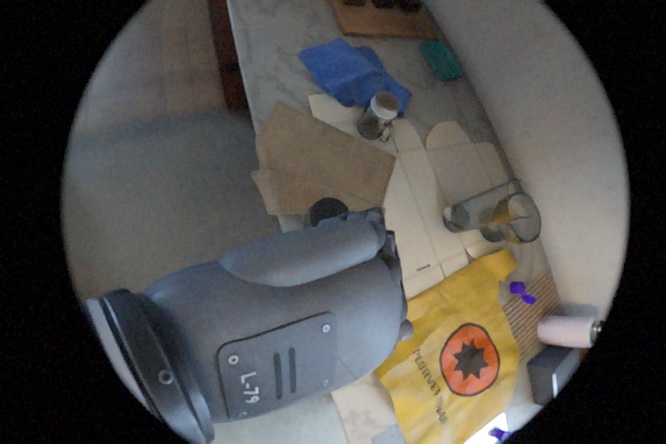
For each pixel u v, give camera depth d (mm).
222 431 852
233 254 82
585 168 454
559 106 473
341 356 89
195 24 1308
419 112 569
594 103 401
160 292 67
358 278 96
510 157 615
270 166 428
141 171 1030
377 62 572
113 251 915
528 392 460
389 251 129
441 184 526
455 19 645
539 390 442
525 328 494
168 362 51
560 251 541
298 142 453
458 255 491
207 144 1153
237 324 69
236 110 1242
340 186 454
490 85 613
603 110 387
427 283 454
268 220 1144
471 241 510
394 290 106
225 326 67
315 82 506
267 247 85
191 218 1048
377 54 583
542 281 544
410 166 515
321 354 83
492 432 412
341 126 492
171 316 63
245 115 1249
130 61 1135
